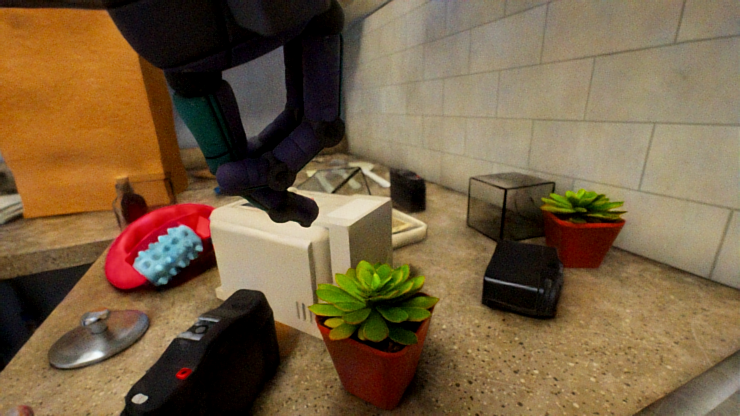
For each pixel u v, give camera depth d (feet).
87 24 1.832
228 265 1.003
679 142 1.071
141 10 0.227
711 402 0.643
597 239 1.102
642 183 1.184
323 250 0.823
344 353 0.642
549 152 1.508
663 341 0.816
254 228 0.915
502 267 0.999
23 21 1.749
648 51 1.110
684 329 0.853
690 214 1.075
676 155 1.083
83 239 1.668
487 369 0.755
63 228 1.845
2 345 3.342
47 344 0.914
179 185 2.518
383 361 0.581
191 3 0.228
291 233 0.847
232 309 0.705
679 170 1.082
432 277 1.157
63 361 0.823
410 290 0.681
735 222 0.981
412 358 0.660
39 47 1.804
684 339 0.819
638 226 1.218
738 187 0.963
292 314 0.912
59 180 2.028
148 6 0.226
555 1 1.374
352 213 0.875
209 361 0.575
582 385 0.703
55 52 1.831
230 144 0.323
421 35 2.285
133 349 0.876
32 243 1.648
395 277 0.678
